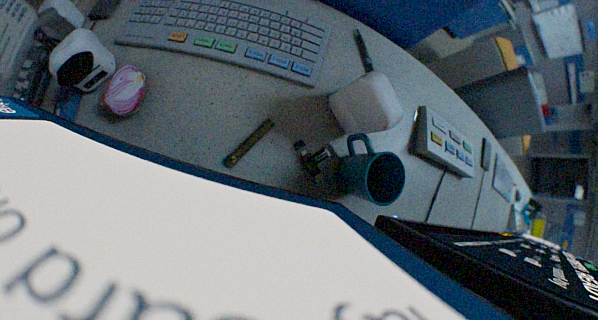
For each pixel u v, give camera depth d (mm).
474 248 132
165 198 72
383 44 376
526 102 384
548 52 976
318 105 328
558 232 1797
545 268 74
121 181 65
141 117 235
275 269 55
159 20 217
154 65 236
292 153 316
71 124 94
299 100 318
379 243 105
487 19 1066
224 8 256
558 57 872
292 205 136
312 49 306
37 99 111
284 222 99
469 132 498
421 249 146
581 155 1487
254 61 280
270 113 303
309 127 324
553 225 2047
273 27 283
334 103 300
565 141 2024
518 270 76
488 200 576
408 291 57
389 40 382
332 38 335
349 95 264
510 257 111
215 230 65
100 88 199
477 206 536
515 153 800
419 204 416
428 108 395
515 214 691
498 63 694
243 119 290
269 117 303
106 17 174
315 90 326
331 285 54
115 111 187
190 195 88
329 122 335
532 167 3513
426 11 288
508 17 861
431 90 428
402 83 392
